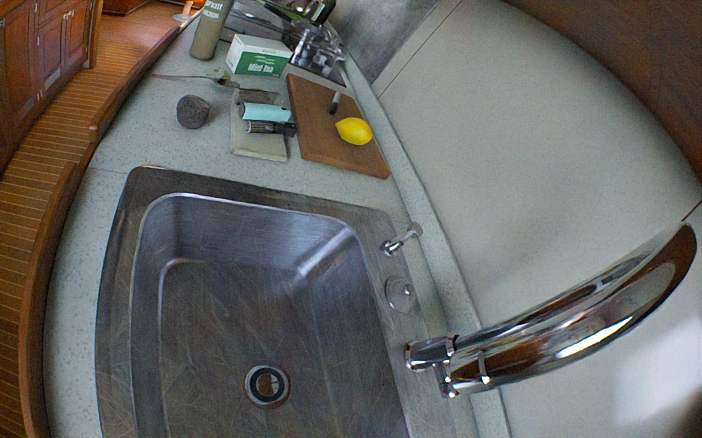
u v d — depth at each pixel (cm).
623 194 21.9
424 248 50.7
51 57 60.7
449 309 43.3
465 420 31.7
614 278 14.3
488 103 42.9
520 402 28.4
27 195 59.0
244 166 37.6
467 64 47.3
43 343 10.2
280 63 56.0
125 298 18.6
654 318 14.7
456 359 10.5
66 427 7.3
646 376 12.6
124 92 27.8
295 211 38.2
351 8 99.4
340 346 41.0
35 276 11.0
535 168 34.7
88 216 19.7
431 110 55.4
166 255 35.6
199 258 41.2
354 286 41.3
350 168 51.9
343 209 44.4
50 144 76.4
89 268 17.5
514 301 34.7
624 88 20.2
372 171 54.7
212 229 36.0
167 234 32.6
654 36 7.2
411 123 60.5
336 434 35.6
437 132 53.4
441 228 48.5
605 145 24.3
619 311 5.2
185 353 31.4
